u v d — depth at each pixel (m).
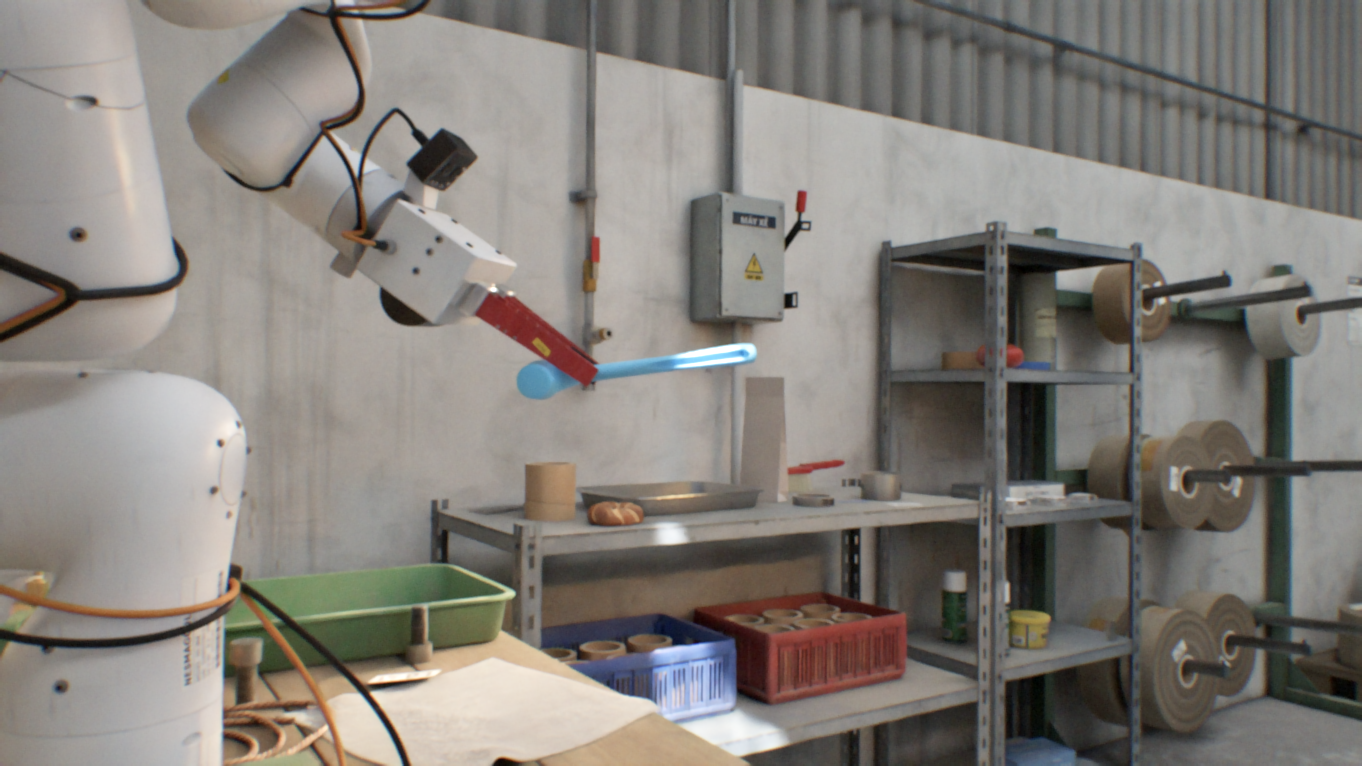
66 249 0.388
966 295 2.966
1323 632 4.144
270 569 1.903
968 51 2.981
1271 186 3.925
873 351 2.760
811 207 2.640
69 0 0.362
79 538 0.429
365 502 2.002
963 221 2.960
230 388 1.866
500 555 2.159
